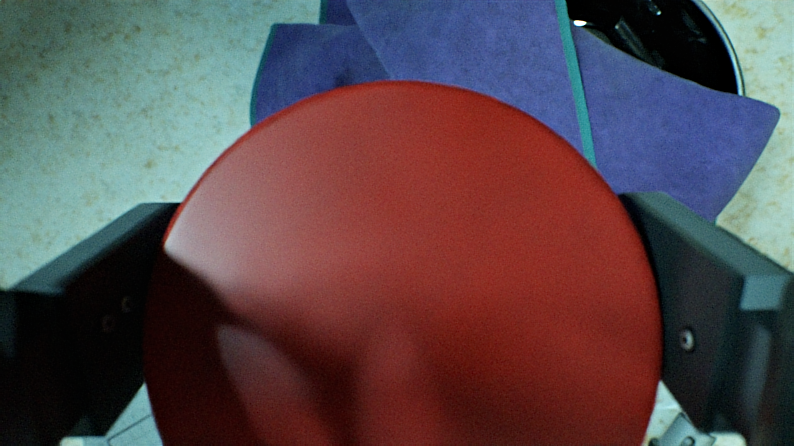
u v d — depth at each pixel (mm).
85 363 67
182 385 78
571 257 77
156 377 79
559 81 272
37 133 381
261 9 352
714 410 67
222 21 356
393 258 78
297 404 77
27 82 377
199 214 80
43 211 389
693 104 274
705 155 270
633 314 76
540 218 78
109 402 72
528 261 77
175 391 78
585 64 276
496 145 79
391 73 279
